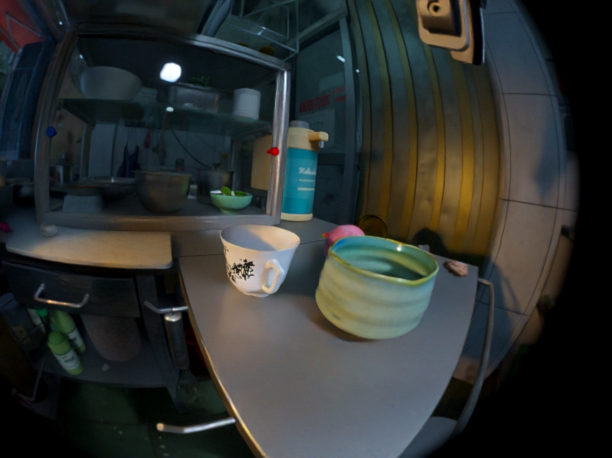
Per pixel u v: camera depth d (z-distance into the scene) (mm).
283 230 250
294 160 579
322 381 85
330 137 1404
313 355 114
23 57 974
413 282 100
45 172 257
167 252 275
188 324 531
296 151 576
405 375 67
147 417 239
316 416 55
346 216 1174
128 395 302
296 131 577
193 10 290
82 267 213
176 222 404
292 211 586
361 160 1115
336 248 195
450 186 620
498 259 276
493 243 320
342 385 78
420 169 771
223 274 250
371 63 986
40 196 249
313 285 231
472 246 472
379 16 837
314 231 493
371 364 91
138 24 304
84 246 224
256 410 64
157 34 331
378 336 103
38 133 235
